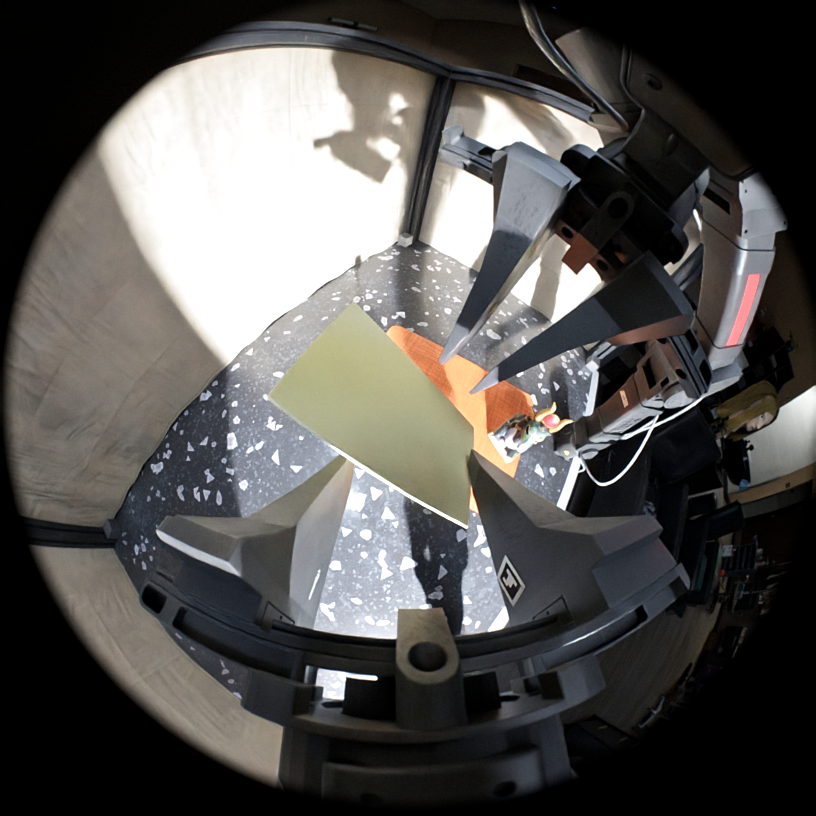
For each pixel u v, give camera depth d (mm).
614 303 54
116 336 167
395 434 87
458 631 308
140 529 243
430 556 370
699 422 584
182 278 238
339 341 82
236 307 385
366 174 405
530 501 68
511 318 659
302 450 411
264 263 383
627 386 257
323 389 70
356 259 634
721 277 62
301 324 526
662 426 786
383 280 633
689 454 678
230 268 316
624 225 53
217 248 264
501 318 649
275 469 386
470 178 483
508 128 306
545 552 51
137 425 264
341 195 407
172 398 340
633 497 674
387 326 562
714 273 69
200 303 302
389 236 673
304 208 362
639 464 745
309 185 326
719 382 115
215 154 139
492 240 67
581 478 1298
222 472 358
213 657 170
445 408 123
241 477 364
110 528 184
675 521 661
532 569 55
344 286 600
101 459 183
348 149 312
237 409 415
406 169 483
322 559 70
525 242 63
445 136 67
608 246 61
